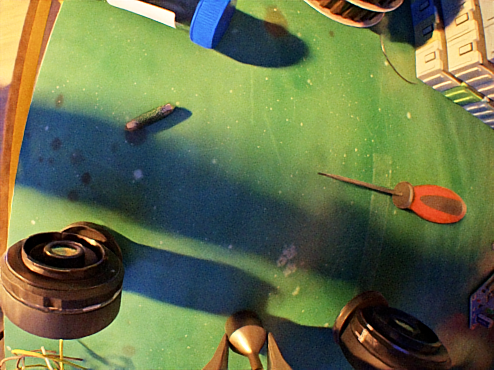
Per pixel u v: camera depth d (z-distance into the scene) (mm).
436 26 61
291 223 118
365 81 99
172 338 139
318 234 114
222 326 131
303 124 114
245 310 126
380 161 100
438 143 82
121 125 141
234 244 128
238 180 126
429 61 71
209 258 131
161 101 134
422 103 85
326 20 102
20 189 161
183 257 135
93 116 145
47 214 156
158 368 143
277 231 121
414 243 91
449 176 79
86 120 146
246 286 126
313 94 111
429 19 64
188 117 131
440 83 72
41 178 156
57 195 154
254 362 90
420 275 88
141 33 134
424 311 85
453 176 78
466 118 70
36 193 158
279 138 118
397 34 86
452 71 59
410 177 92
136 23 135
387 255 99
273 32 114
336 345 108
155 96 135
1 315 886
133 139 139
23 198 161
